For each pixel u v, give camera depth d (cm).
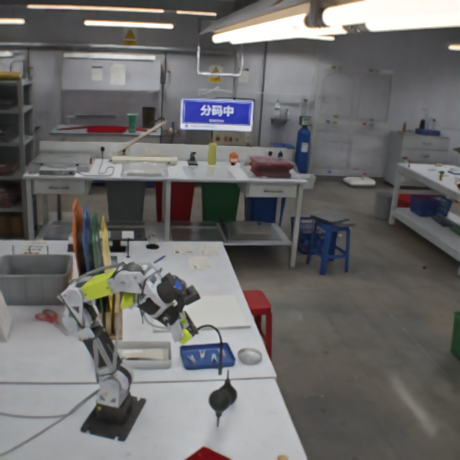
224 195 521.8
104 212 592.6
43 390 142.2
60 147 470.6
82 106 724.7
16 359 155.6
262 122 772.6
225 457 121.0
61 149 471.3
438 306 404.4
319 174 811.7
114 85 723.1
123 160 460.6
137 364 155.8
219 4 148.9
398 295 421.8
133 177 417.0
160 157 467.3
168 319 121.3
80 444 122.7
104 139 661.4
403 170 577.4
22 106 413.8
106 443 123.9
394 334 358.4
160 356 161.1
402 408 276.9
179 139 761.1
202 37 721.9
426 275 466.1
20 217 457.5
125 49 702.7
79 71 709.5
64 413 133.5
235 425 134.3
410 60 778.4
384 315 386.1
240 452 124.3
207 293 211.4
